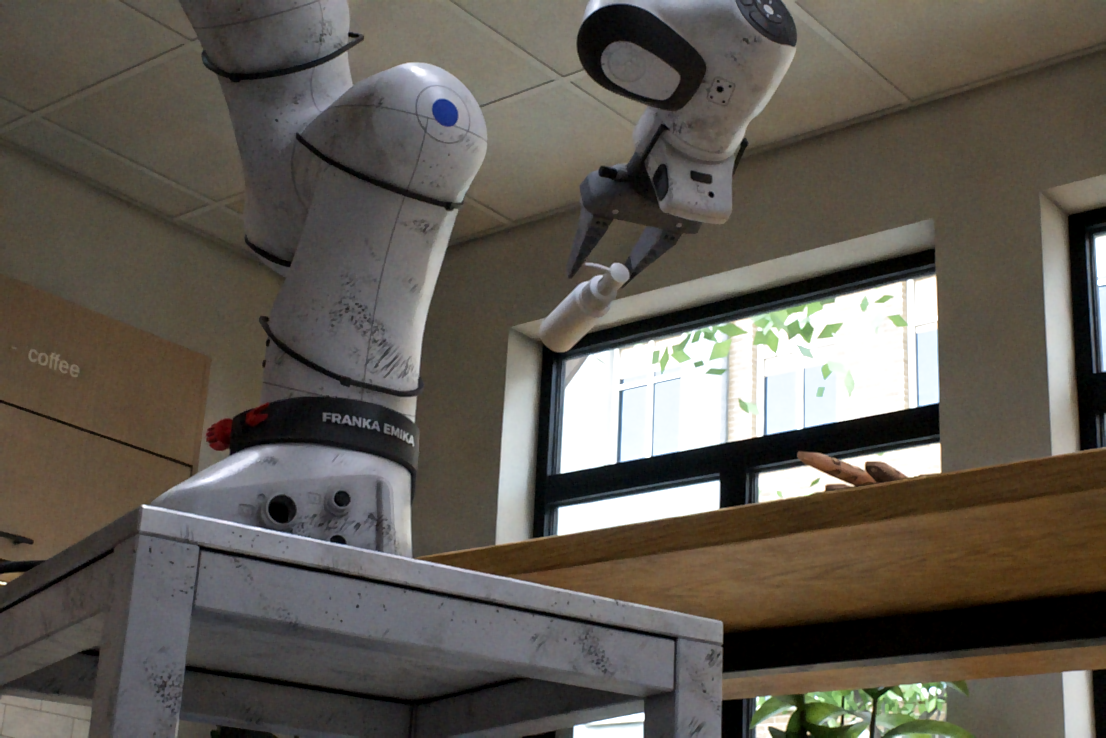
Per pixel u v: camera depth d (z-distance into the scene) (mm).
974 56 3920
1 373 4146
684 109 1547
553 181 4610
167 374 4534
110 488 4331
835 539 1429
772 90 1534
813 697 3681
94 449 4314
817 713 3534
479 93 4197
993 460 3734
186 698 1316
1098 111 3821
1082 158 3812
